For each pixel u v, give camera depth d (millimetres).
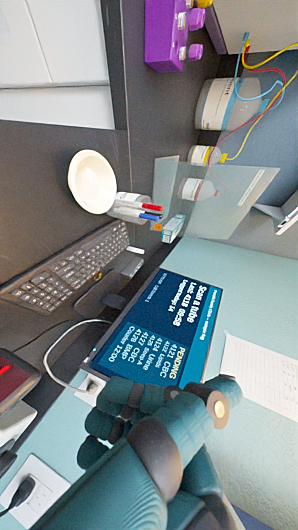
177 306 483
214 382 82
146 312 454
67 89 302
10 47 269
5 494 301
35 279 241
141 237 610
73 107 324
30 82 301
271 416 408
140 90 267
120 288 681
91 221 315
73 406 405
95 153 216
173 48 230
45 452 345
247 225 900
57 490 307
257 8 274
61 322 393
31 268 242
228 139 626
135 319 434
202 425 60
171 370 353
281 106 512
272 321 626
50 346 404
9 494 301
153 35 223
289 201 692
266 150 611
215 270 855
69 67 262
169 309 471
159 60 240
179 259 917
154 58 240
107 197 295
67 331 436
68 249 282
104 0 185
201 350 394
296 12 277
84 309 450
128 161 328
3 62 290
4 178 165
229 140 628
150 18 213
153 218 314
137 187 408
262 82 488
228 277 816
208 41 376
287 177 655
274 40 356
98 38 224
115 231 387
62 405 406
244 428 389
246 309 665
